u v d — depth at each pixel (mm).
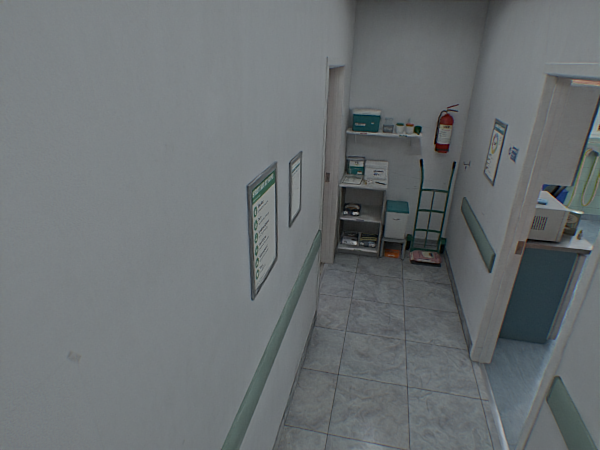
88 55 547
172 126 785
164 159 770
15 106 447
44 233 506
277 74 1469
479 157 3401
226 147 1068
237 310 1307
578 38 1780
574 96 2396
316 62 2194
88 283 597
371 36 3971
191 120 860
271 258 1652
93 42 553
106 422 675
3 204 446
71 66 520
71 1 507
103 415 665
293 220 1990
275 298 1830
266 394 1859
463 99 4024
